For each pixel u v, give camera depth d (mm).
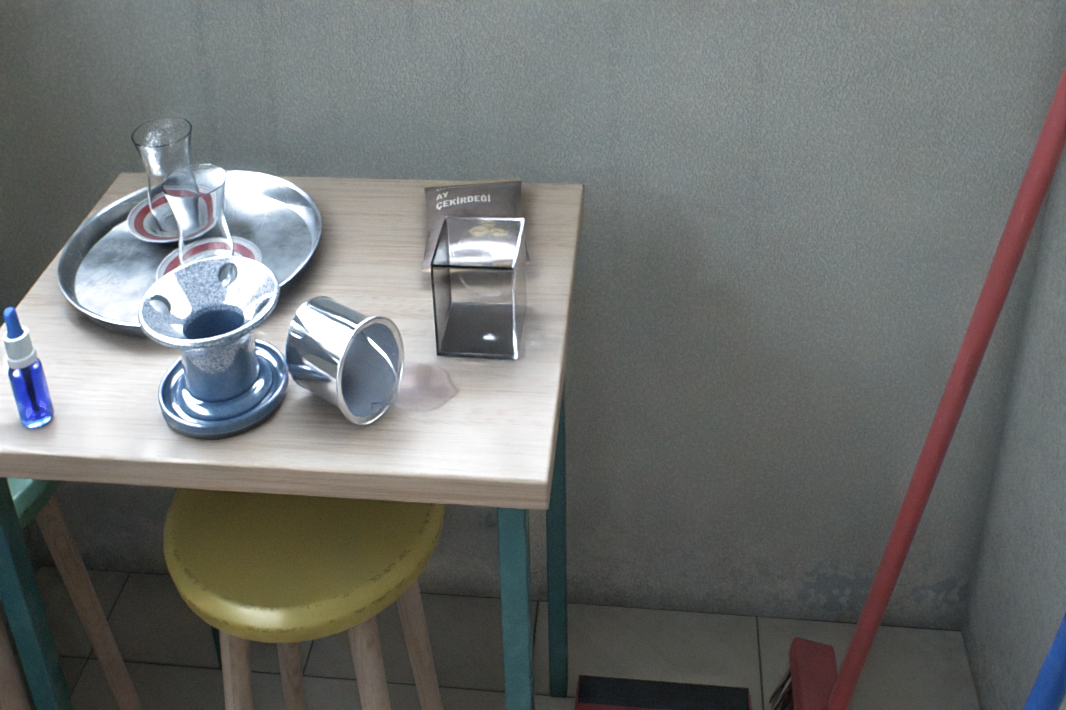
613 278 1421
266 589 1058
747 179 1339
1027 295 1363
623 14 1267
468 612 1673
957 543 1543
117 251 1167
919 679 1551
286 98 1364
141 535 1724
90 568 1770
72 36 1361
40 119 1418
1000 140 1280
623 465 1552
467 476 890
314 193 1252
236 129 1391
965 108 1268
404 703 1553
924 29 1234
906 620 1616
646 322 1445
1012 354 1401
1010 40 1228
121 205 1211
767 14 1247
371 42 1319
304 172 1407
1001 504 1444
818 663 1429
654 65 1290
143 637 1661
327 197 1244
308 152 1393
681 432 1515
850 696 1300
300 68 1344
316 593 1052
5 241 1509
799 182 1333
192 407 946
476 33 1298
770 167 1329
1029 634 1326
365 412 947
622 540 1613
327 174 1404
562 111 1328
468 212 1144
